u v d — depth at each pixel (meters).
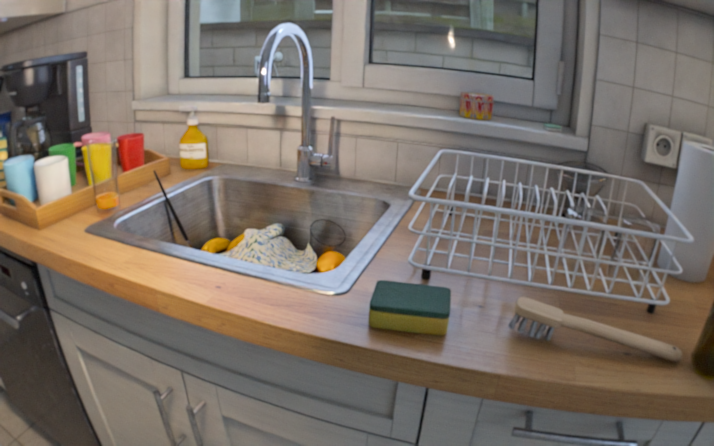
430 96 1.113
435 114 1.020
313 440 0.653
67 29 1.270
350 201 1.008
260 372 0.646
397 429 0.588
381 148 1.063
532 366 0.469
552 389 0.445
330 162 1.031
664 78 0.783
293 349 0.542
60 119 1.158
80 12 1.227
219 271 0.653
